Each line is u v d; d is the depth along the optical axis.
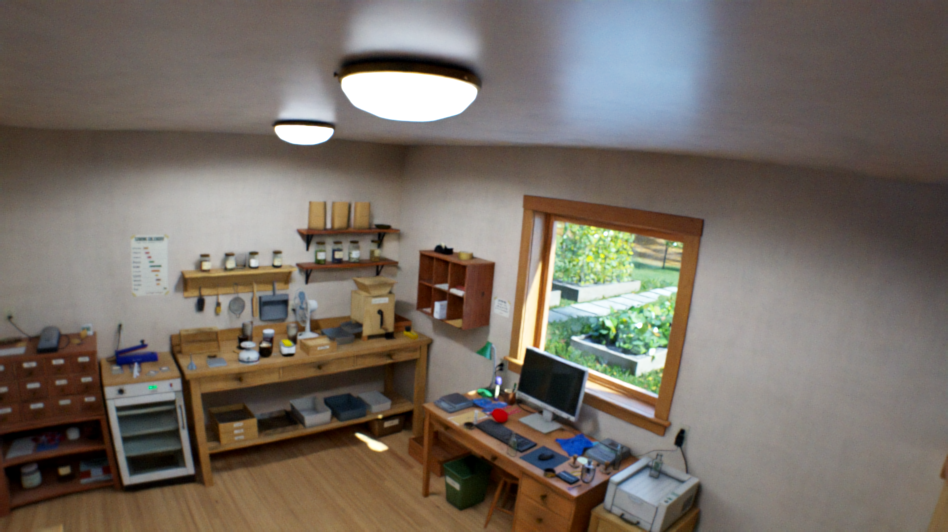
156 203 3.148
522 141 2.937
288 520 2.993
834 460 1.955
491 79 1.140
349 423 3.959
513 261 3.528
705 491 2.498
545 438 3.016
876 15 0.405
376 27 0.749
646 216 2.717
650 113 1.360
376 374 4.682
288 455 3.793
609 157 2.892
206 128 2.959
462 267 3.714
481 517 3.305
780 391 2.192
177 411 3.011
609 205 2.897
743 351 2.346
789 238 2.139
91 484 2.717
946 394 1.601
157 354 3.259
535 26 0.693
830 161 1.627
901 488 1.718
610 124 1.724
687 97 1.052
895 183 1.724
